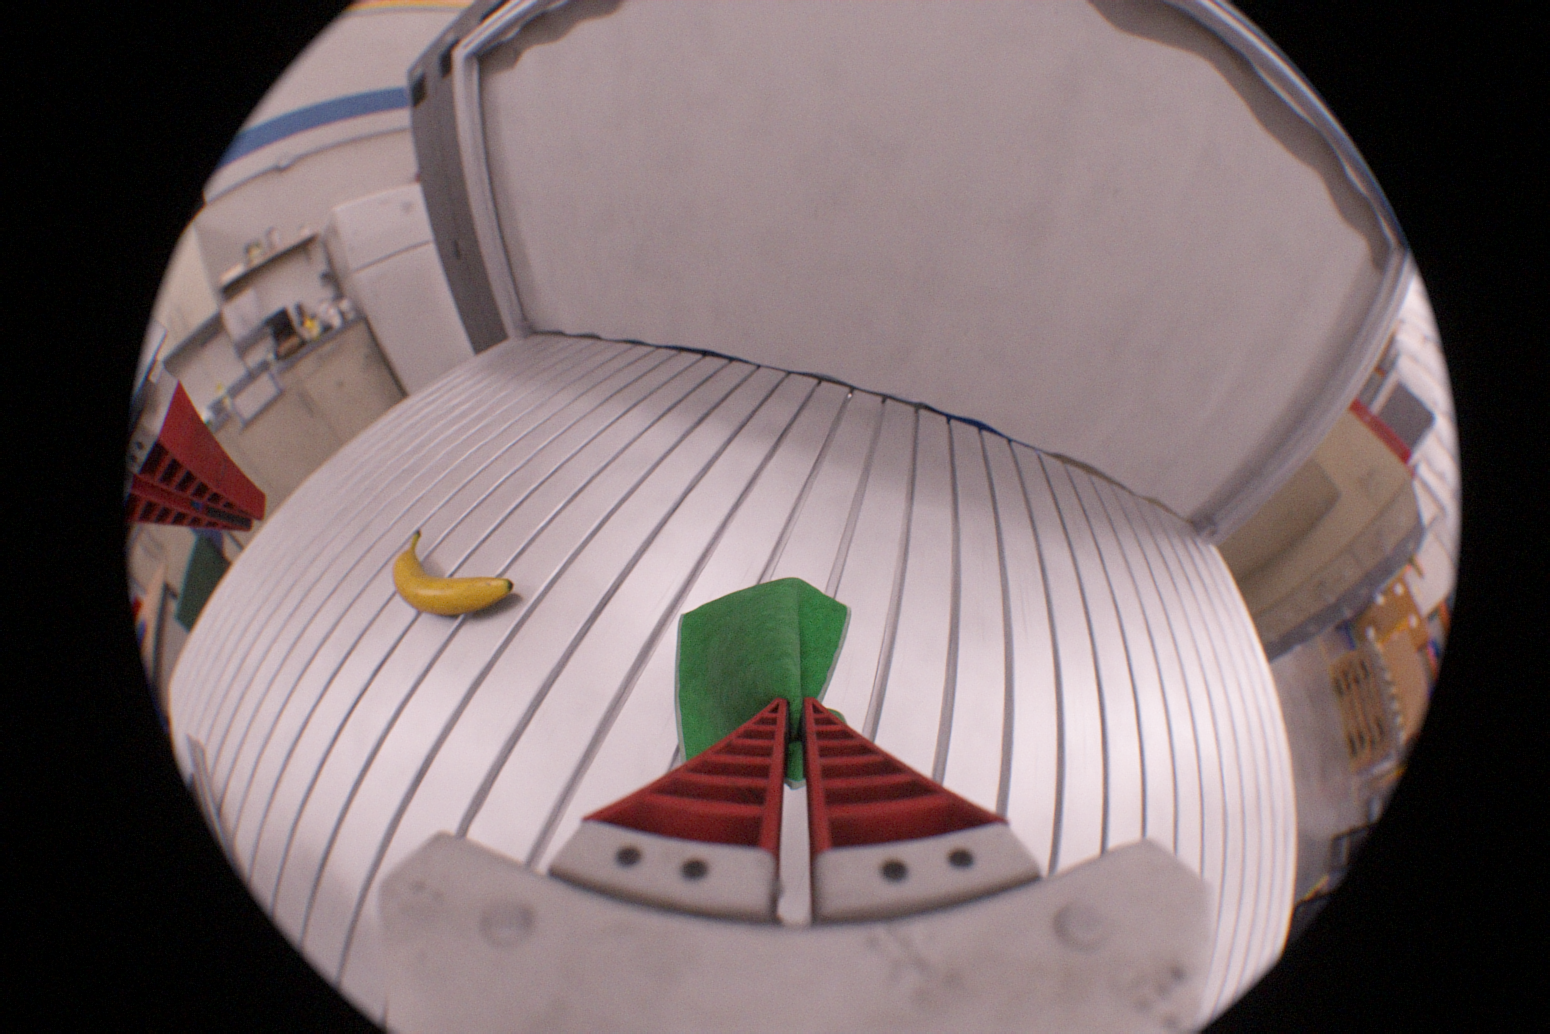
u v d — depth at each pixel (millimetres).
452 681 164
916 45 158
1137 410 371
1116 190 192
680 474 344
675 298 524
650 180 363
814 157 296
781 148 296
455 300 948
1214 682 191
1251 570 572
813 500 337
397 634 170
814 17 151
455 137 403
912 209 312
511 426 382
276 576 136
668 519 316
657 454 363
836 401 486
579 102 262
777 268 424
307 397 772
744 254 428
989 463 424
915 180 284
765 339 516
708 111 281
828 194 333
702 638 215
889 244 356
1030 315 363
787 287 441
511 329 614
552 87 238
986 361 430
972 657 232
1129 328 294
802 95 237
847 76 210
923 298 401
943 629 249
